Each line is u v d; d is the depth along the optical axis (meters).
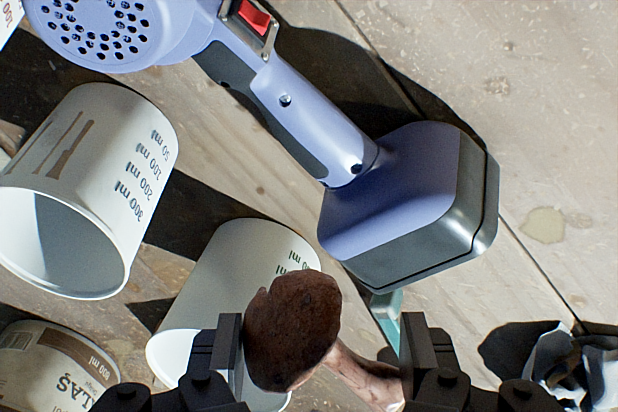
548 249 0.538
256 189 0.571
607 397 0.576
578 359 0.578
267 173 0.558
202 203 0.597
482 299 0.588
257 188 0.570
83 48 0.398
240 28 0.405
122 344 0.759
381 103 0.493
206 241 0.625
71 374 0.742
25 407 0.710
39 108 0.573
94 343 0.769
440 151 0.459
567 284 0.556
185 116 0.542
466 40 0.448
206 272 0.563
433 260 0.465
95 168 0.493
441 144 0.462
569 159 0.485
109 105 0.524
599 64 0.437
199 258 0.595
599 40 0.428
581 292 0.558
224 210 0.595
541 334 0.598
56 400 0.725
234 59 0.411
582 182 0.494
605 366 0.568
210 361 0.254
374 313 0.589
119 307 0.718
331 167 0.454
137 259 0.663
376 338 0.652
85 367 0.753
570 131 0.471
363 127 0.509
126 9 0.371
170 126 0.547
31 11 0.379
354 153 0.452
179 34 0.387
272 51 0.423
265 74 0.423
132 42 0.383
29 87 0.561
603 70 0.439
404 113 0.493
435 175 0.448
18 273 0.536
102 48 0.394
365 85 0.487
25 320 0.770
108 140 0.508
